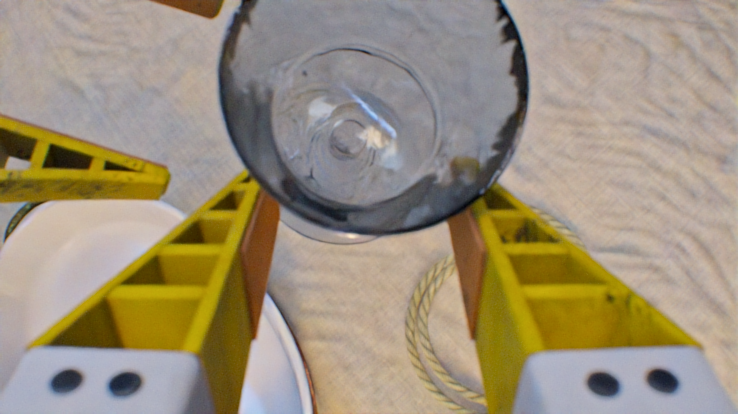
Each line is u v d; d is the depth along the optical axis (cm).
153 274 9.8
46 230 49.0
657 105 54.0
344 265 51.5
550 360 7.3
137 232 51.4
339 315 50.0
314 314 50.2
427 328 48.4
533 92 55.6
